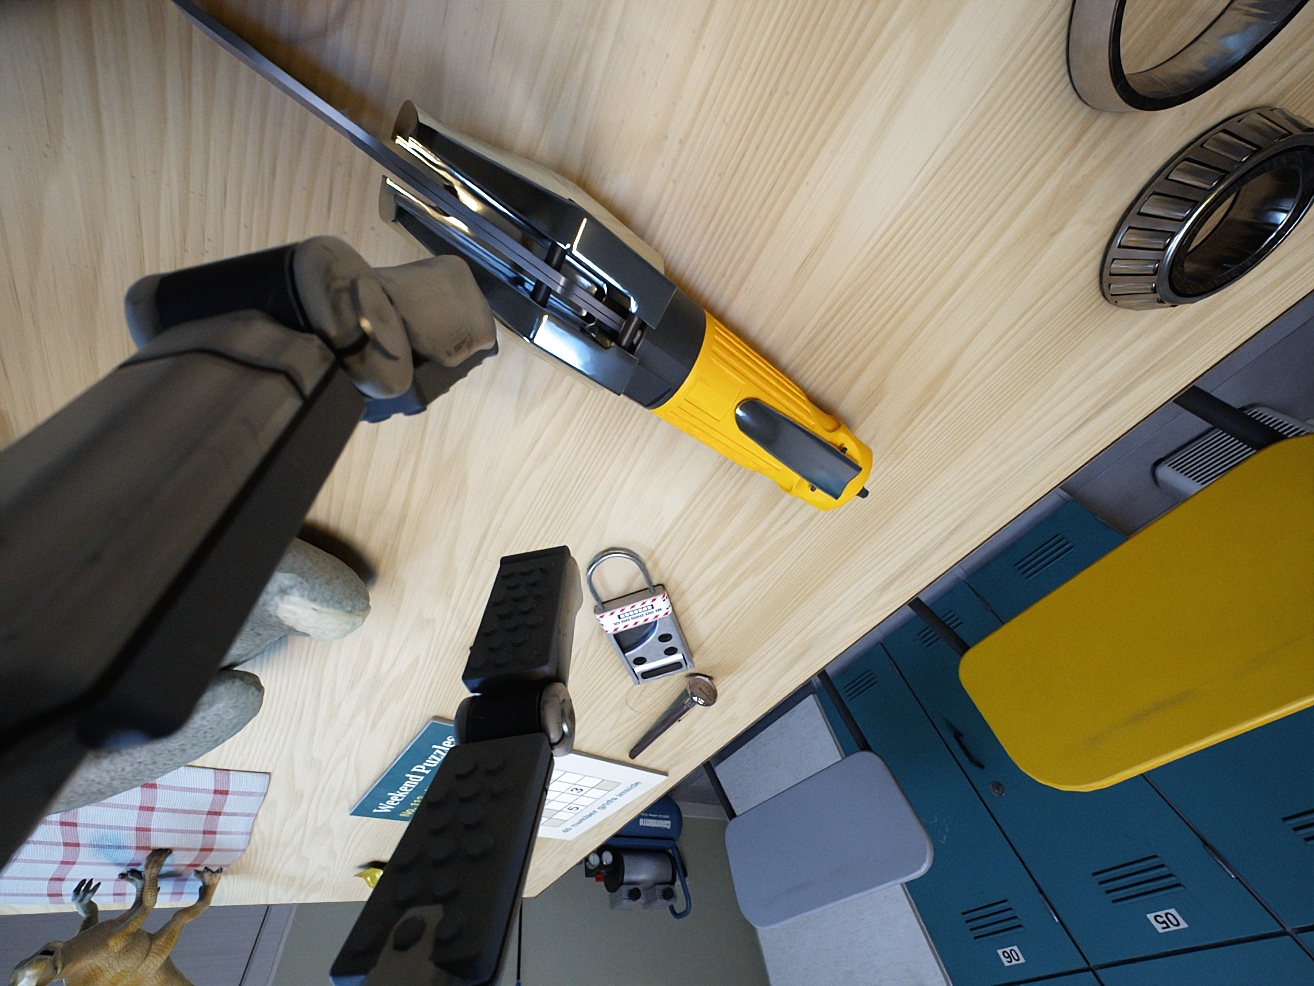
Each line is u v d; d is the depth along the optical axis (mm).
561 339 142
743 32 149
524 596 90
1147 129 182
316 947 1450
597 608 315
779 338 214
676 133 162
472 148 127
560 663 81
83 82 139
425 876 52
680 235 182
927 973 1216
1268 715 424
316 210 163
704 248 186
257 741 370
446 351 55
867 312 211
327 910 1514
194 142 149
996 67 163
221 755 376
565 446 235
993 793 1181
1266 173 188
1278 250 221
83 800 234
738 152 168
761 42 151
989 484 294
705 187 173
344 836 513
